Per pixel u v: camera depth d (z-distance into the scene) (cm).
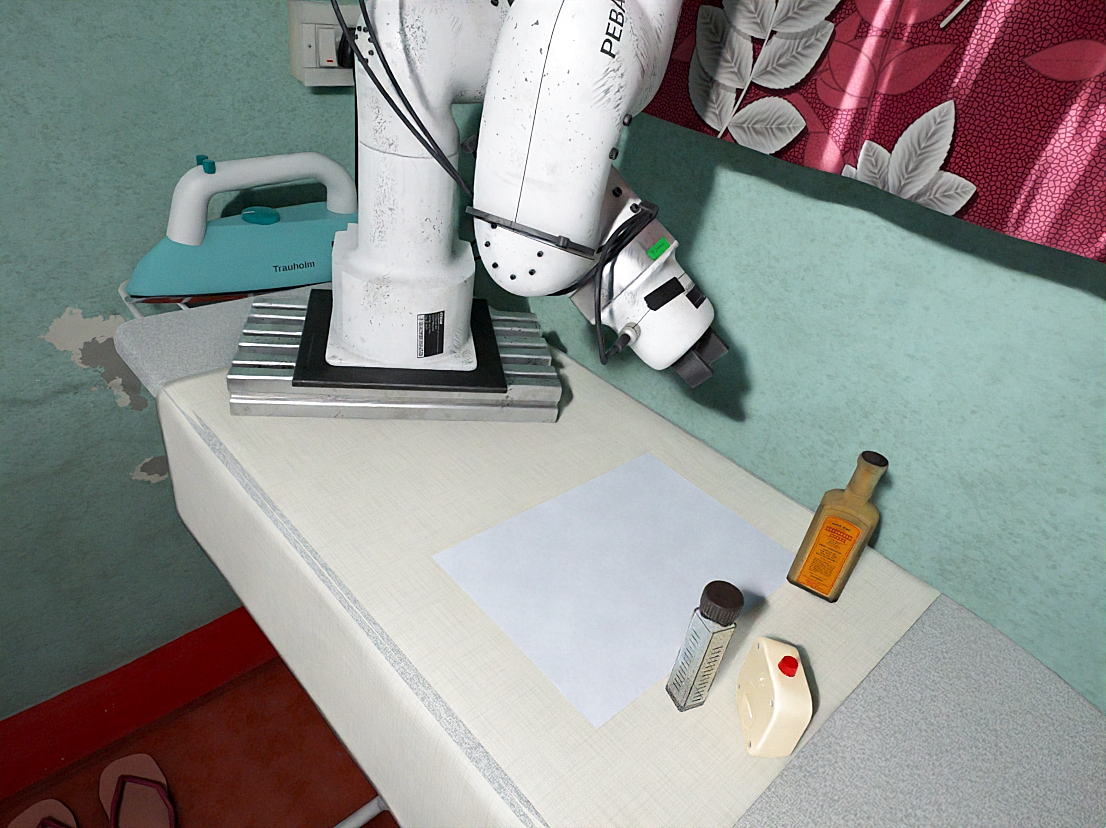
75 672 115.1
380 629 46.8
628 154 77.9
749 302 72.6
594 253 44.4
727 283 73.7
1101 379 53.6
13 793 118.7
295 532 52.7
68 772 122.4
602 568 54.0
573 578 52.7
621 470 64.2
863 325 65.0
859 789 42.4
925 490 65.3
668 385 83.3
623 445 67.5
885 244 61.6
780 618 52.4
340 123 100.0
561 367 77.7
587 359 91.6
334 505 55.4
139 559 112.7
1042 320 55.1
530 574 52.4
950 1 44.2
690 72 57.0
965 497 63.0
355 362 63.0
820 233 65.3
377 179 57.6
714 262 74.1
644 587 53.0
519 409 67.0
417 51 52.3
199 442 60.6
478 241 43.8
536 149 38.8
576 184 39.3
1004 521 61.3
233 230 81.8
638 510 60.1
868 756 44.3
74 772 122.6
